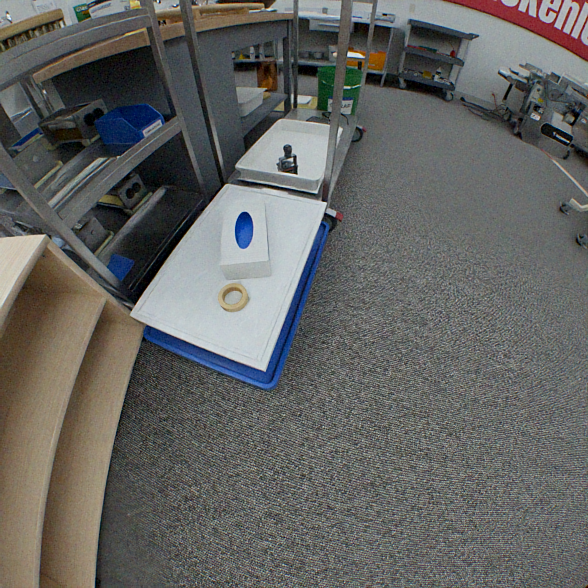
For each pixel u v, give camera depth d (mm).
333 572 434
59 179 474
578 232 1155
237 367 635
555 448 538
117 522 479
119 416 610
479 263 987
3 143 600
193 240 710
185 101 752
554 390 652
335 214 977
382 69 2437
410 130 1758
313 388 723
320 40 2617
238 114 1116
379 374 741
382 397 701
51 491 444
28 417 386
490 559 389
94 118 544
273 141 1195
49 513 406
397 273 957
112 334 738
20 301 559
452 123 1959
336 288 920
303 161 1075
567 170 1711
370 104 2087
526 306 858
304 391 718
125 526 476
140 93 668
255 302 593
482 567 380
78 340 501
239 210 676
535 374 697
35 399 412
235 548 473
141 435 632
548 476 492
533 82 1513
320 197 942
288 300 595
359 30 2361
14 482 298
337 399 703
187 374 744
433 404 679
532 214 1216
